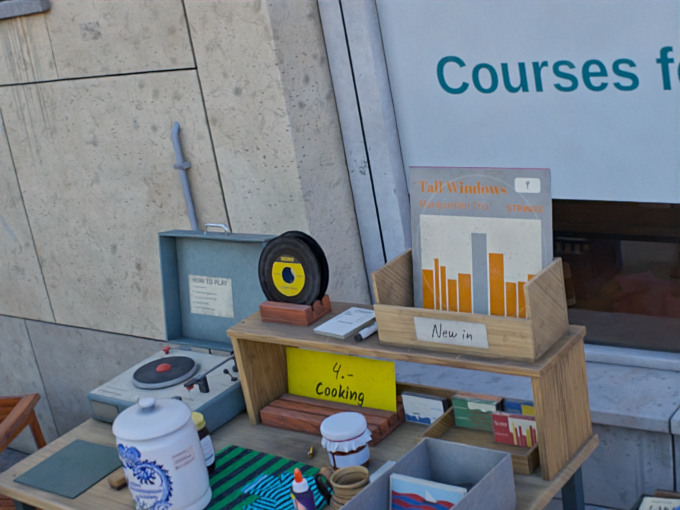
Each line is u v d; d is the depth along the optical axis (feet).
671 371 8.828
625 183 8.639
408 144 9.776
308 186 9.678
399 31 9.397
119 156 10.891
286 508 6.992
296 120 9.499
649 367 8.952
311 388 8.292
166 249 9.324
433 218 7.270
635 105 8.343
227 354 10.980
